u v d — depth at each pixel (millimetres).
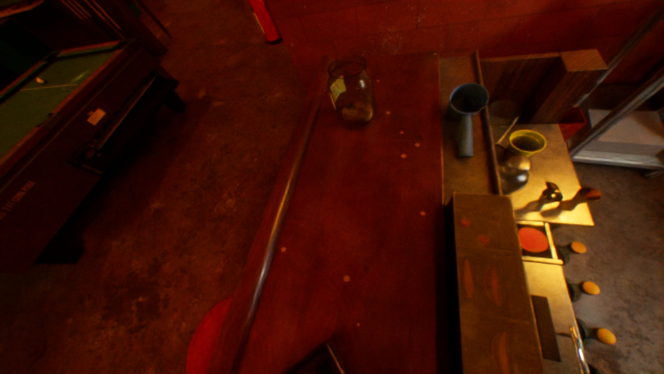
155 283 1693
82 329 1632
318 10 1588
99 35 3556
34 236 1653
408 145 568
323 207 530
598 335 519
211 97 2822
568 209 649
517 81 762
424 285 408
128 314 1615
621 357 1017
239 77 2920
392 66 736
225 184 2043
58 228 1767
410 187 509
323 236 495
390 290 415
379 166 555
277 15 1663
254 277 461
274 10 1635
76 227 2170
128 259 1855
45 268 1994
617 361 1014
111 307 1670
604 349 1040
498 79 766
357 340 388
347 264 454
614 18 1362
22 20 3614
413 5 1469
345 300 423
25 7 3227
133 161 2502
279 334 417
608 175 1407
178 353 1416
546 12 1389
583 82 655
